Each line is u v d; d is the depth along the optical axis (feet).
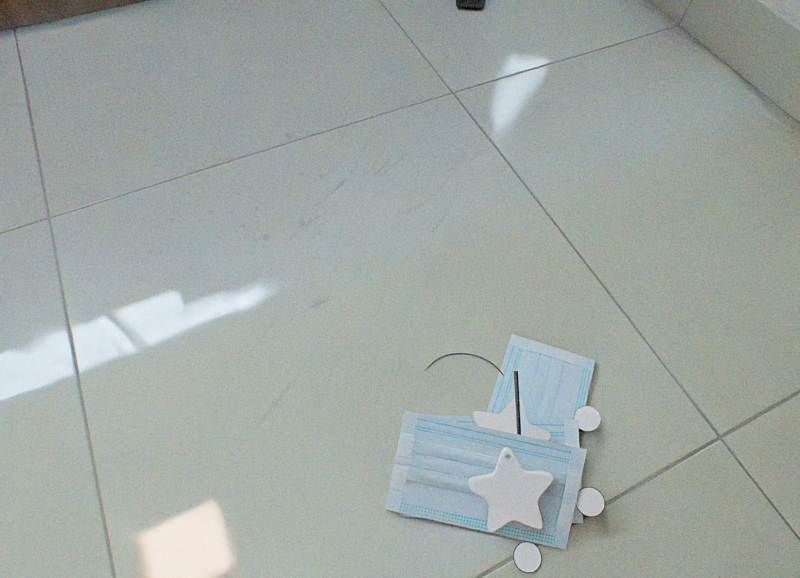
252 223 2.174
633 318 2.001
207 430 1.734
